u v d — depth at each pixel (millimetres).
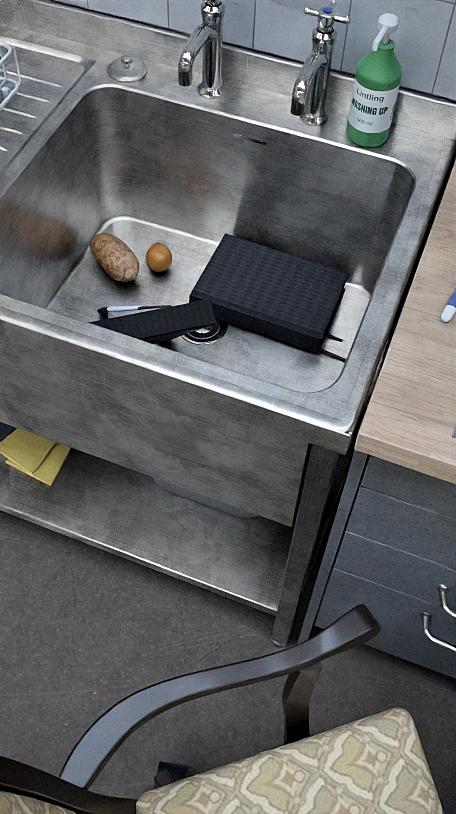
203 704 1707
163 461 1265
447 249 1183
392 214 1376
